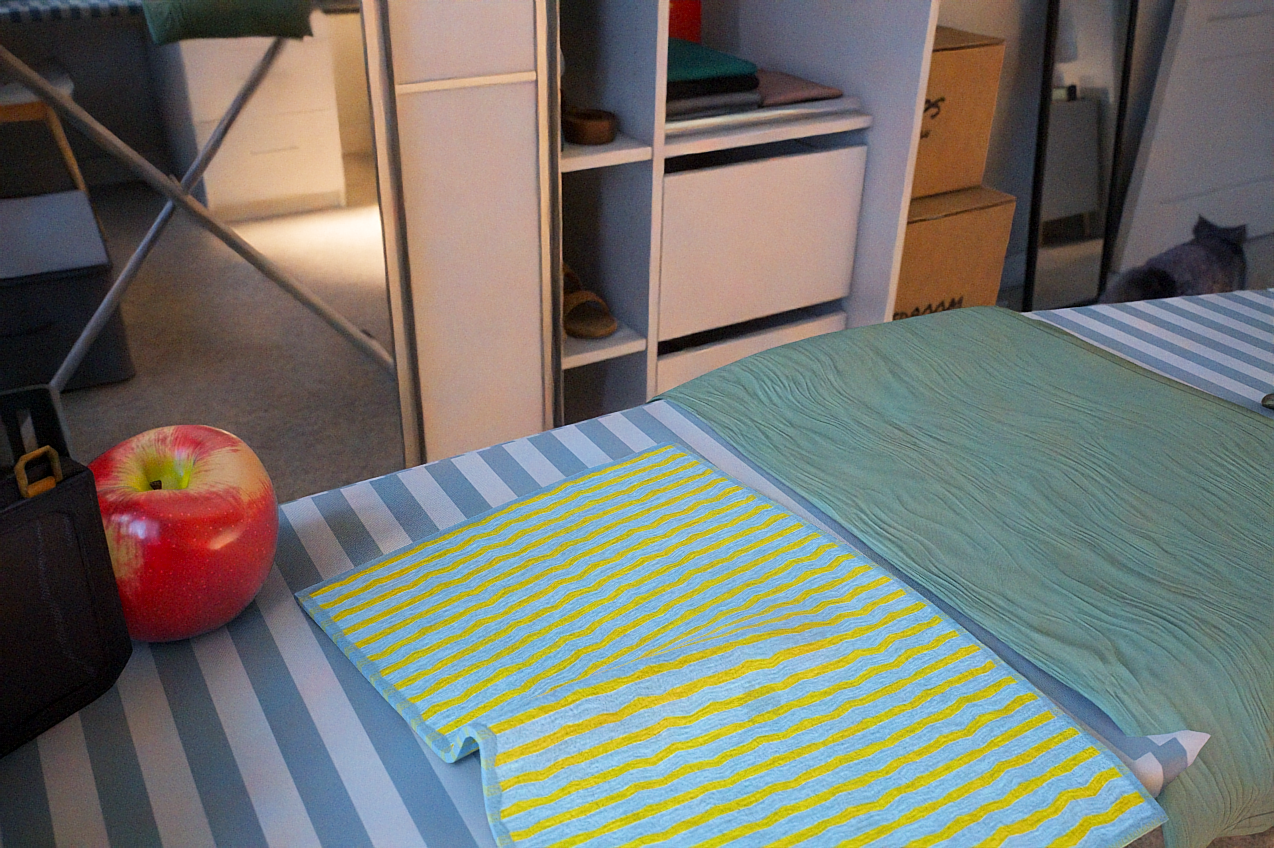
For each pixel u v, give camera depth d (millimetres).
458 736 379
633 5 1601
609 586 483
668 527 523
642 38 1602
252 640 451
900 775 391
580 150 1622
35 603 385
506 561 497
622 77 1675
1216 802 417
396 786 386
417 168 1424
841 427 614
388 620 459
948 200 2243
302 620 463
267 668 437
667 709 403
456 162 1449
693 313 1830
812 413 626
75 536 391
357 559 502
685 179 1702
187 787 384
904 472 574
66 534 388
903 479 568
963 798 383
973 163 2290
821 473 572
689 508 538
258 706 419
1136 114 3156
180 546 415
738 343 1915
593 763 386
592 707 387
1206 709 425
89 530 395
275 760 395
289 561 499
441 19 1356
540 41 1432
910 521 535
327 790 384
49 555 385
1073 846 371
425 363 1557
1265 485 569
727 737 405
